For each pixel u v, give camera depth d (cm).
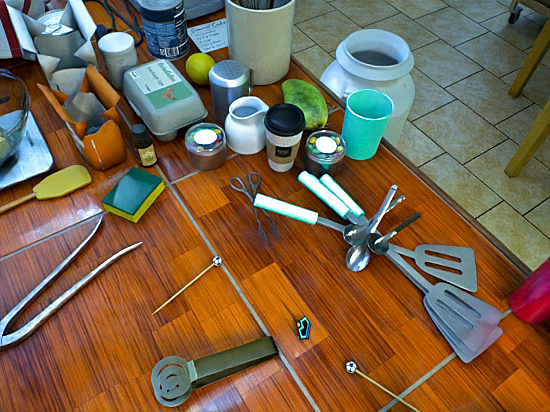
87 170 72.6
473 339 56.1
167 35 87.5
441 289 60.4
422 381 54.7
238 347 53.6
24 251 64.2
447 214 69.9
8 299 59.7
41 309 59.0
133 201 67.1
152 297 60.3
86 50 69.3
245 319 58.7
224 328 57.9
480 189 190.1
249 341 57.0
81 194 70.6
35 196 69.5
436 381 54.6
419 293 61.6
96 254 64.1
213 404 52.4
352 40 149.5
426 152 202.6
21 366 54.5
